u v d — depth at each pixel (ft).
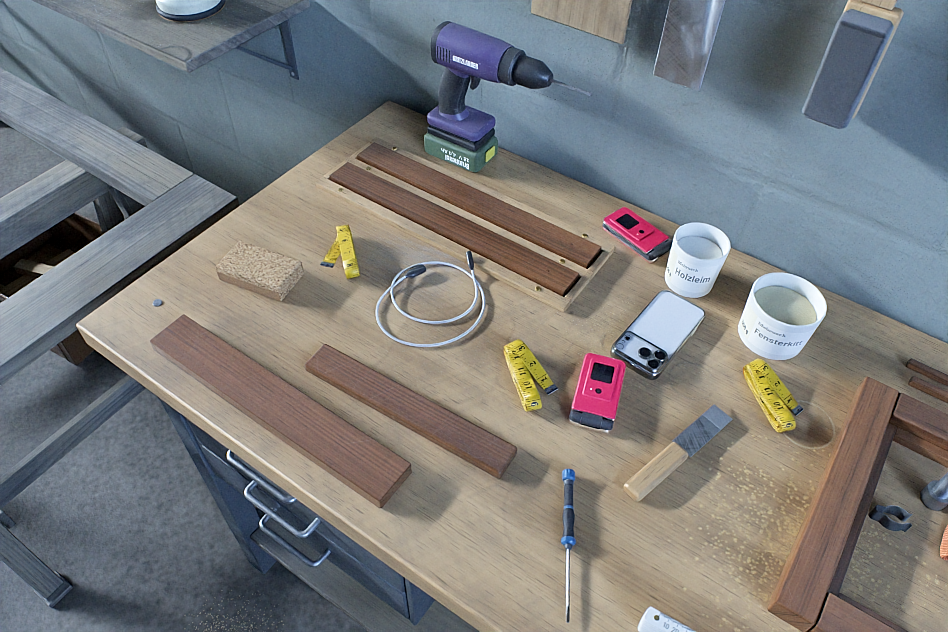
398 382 3.099
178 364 3.083
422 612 3.668
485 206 3.779
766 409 3.024
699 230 3.451
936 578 2.575
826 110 2.782
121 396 5.204
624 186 3.959
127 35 4.101
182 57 3.943
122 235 4.114
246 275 3.363
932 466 2.883
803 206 3.401
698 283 3.382
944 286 3.229
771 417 2.999
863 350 3.276
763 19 2.969
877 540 2.669
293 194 3.899
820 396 3.101
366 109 4.817
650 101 3.530
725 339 3.300
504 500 2.749
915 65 2.738
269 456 2.848
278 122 5.515
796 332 3.063
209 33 4.123
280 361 3.157
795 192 3.380
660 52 3.160
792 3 2.862
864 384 3.030
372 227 3.740
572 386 3.107
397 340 3.231
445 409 2.954
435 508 2.721
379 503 2.678
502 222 3.700
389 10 4.143
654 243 3.622
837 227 3.364
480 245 3.584
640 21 3.295
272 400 2.936
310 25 4.614
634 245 3.625
